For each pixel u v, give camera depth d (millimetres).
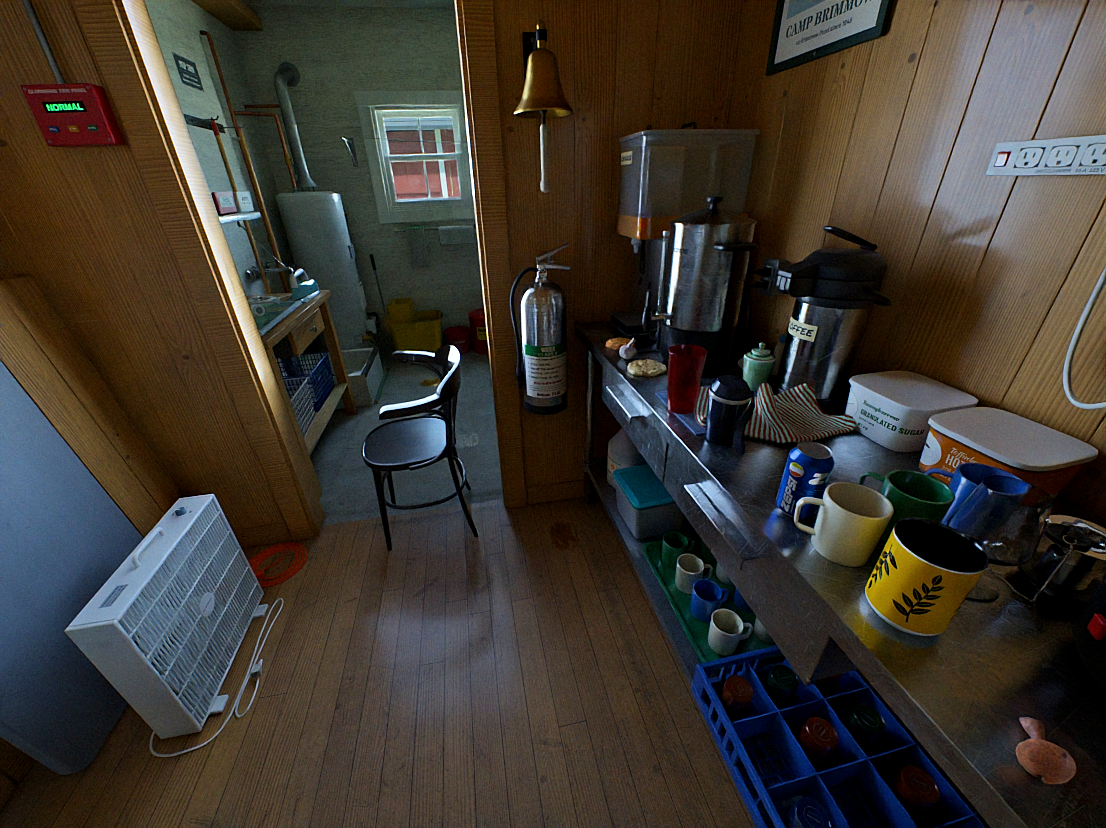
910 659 485
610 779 1117
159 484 1618
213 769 1158
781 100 1248
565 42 1304
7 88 1112
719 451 875
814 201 1178
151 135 1204
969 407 806
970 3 772
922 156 890
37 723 1066
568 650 1437
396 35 3094
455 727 1239
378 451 1741
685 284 1133
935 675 468
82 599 1245
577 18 1282
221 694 1337
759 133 1354
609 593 1633
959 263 848
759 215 1401
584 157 1461
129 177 1250
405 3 2968
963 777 404
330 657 1438
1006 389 795
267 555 1847
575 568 1745
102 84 1148
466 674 1375
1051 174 672
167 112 1222
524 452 1973
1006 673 466
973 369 846
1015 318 769
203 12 2557
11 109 1132
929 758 926
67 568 1222
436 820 1053
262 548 1895
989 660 480
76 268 1325
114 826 1051
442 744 1201
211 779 1138
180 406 1582
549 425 1932
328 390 2706
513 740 1205
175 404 1575
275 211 3302
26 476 1167
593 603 1596
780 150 1276
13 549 1099
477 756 1173
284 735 1230
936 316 903
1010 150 719
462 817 1057
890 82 935
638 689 1317
